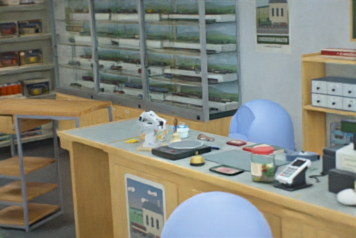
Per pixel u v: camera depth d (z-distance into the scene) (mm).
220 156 4023
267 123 4808
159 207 4138
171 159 3998
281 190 3341
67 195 6677
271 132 4804
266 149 3460
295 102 5779
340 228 3048
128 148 4349
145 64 6702
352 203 3054
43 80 8734
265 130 4800
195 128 6195
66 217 6041
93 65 7433
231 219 2712
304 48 5609
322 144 5550
